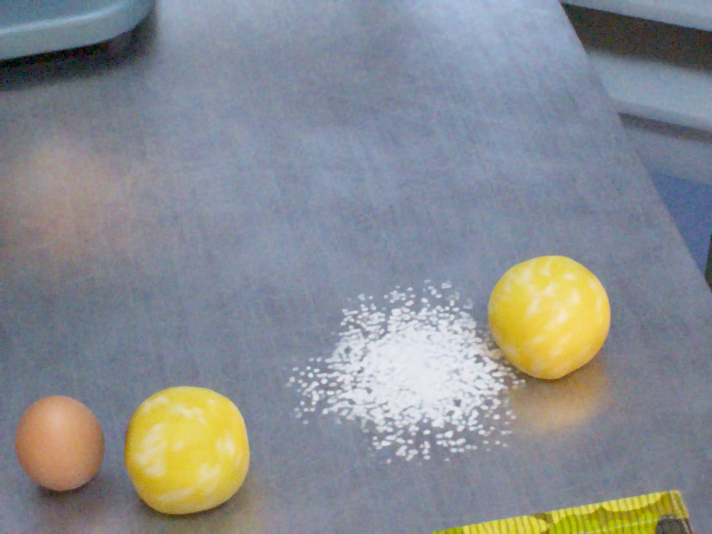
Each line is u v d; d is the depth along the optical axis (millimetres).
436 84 1100
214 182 1044
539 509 872
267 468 895
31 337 962
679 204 2300
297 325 962
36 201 1037
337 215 1021
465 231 1009
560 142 1059
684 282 976
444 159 1052
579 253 994
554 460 893
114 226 1020
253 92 1100
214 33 1142
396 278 985
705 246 2246
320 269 991
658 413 912
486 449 899
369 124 1075
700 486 879
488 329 956
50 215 1028
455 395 924
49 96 1103
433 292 976
